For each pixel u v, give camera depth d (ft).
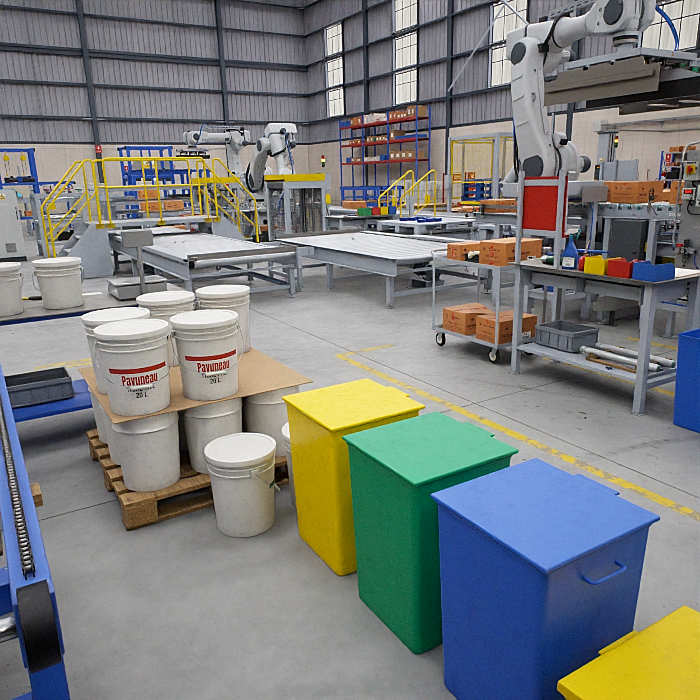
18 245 41.147
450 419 7.479
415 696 6.138
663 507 9.415
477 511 5.436
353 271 33.433
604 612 5.259
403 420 7.487
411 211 34.651
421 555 6.288
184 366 9.428
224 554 8.530
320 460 7.779
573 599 4.963
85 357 18.349
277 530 9.071
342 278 27.896
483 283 26.062
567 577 4.843
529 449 11.481
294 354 18.058
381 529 6.748
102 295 13.237
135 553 8.616
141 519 9.173
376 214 34.697
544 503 5.538
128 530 9.169
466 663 5.818
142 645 6.913
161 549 8.690
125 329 8.934
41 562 3.510
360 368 16.574
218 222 36.291
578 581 4.938
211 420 9.584
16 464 4.745
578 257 14.736
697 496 9.705
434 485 6.140
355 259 25.360
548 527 5.166
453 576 5.728
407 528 6.272
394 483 6.325
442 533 5.749
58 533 9.167
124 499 9.145
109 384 8.925
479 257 16.495
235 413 9.821
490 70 74.357
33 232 66.198
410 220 33.043
